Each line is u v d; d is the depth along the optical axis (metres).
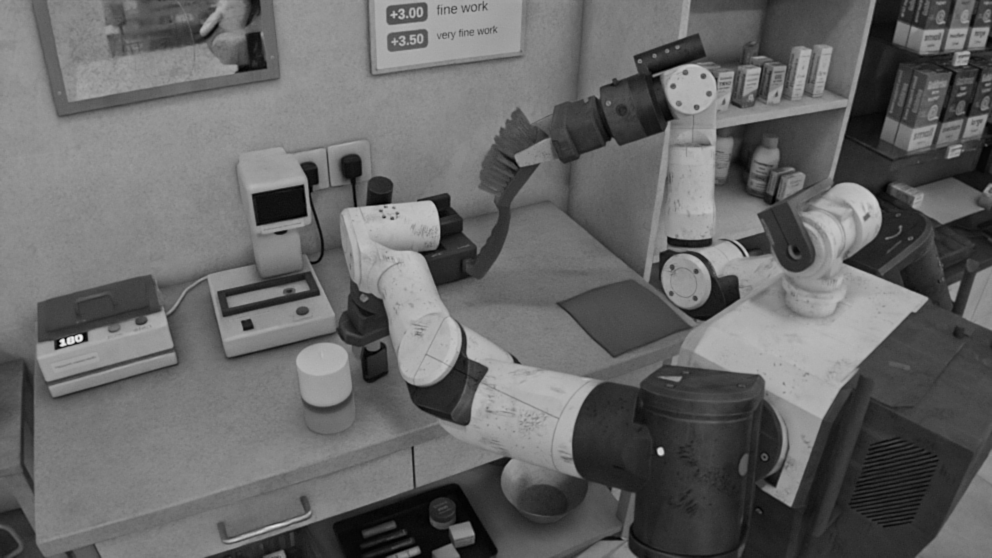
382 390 1.151
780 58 1.707
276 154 1.236
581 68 1.549
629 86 0.988
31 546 1.368
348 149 1.403
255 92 1.272
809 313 0.691
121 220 1.269
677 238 1.024
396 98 1.405
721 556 0.557
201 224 1.347
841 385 0.600
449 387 0.712
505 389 0.684
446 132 1.494
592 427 0.611
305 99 1.322
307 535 1.463
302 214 1.185
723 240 1.058
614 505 1.664
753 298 0.727
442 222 1.397
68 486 0.952
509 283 1.412
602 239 1.636
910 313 0.691
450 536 1.561
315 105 1.337
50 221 1.206
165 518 0.947
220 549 1.064
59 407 1.082
